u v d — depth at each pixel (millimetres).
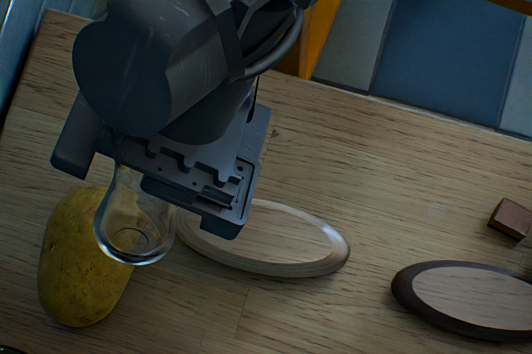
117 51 519
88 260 836
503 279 849
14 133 930
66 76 941
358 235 908
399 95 1775
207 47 531
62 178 921
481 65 1785
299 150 925
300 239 858
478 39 1796
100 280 840
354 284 899
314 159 923
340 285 898
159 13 503
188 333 890
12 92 966
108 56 524
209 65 534
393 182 918
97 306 845
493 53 1790
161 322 892
